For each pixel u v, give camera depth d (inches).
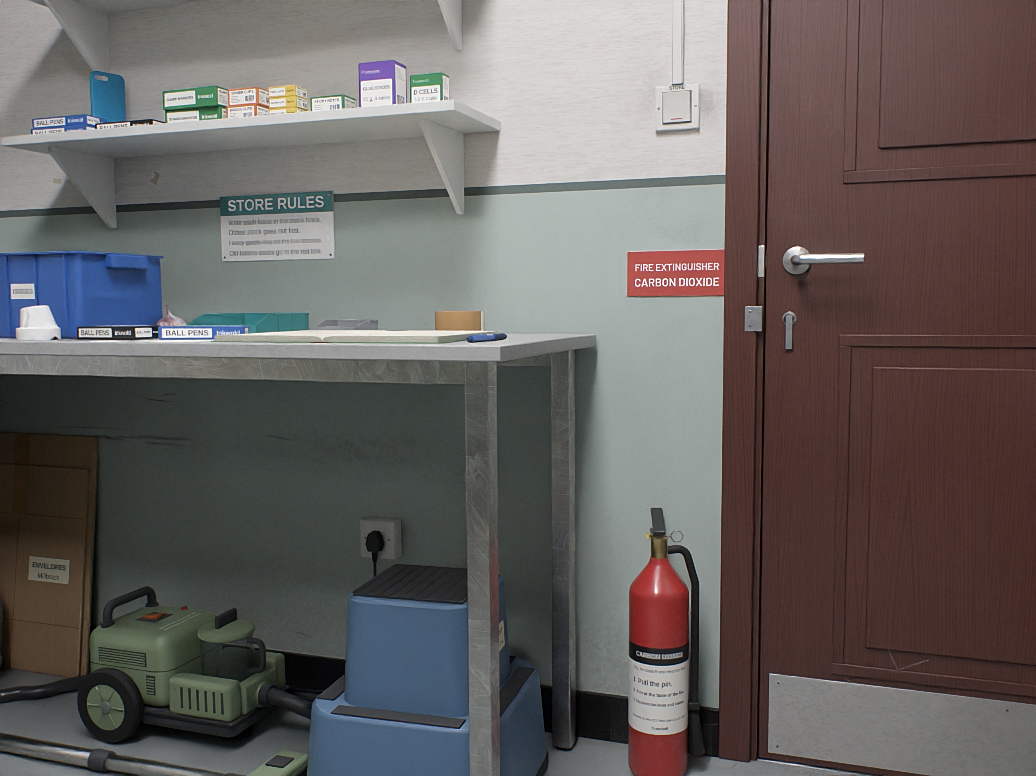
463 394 83.64
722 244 75.20
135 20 91.47
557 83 78.43
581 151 78.27
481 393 60.53
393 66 75.68
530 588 83.17
